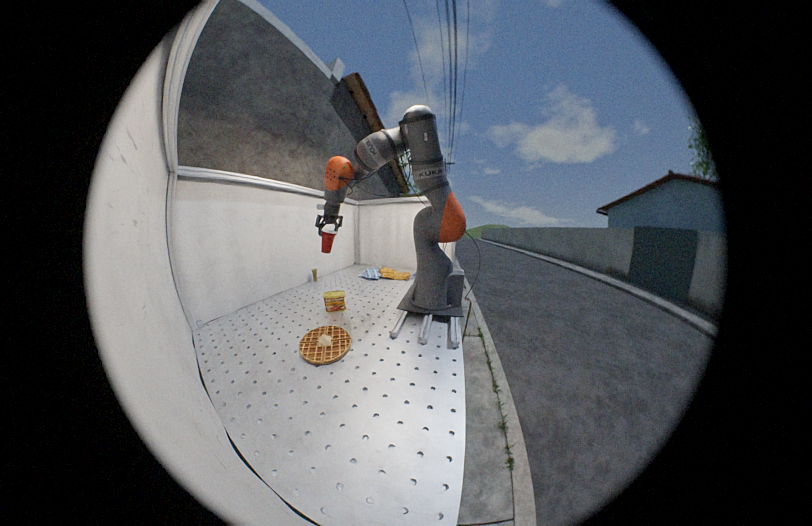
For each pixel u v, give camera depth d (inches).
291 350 12.59
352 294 30.42
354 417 7.05
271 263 24.66
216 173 10.44
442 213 20.56
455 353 14.68
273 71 12.12
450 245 48.17
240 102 10.25
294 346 13.35
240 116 12.00
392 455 4.39
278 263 26.38
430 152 16.91
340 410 7.42
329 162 19.09
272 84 14.25
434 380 11.18
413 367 12.95
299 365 10.91
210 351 6.59
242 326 13.20
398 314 23.73
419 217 23.66
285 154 26.73
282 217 26.42
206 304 10.61
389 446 5.20
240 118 12.24
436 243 26.00
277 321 17.05
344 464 3.26
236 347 9.43
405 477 2.86
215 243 12.76
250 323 14.49
